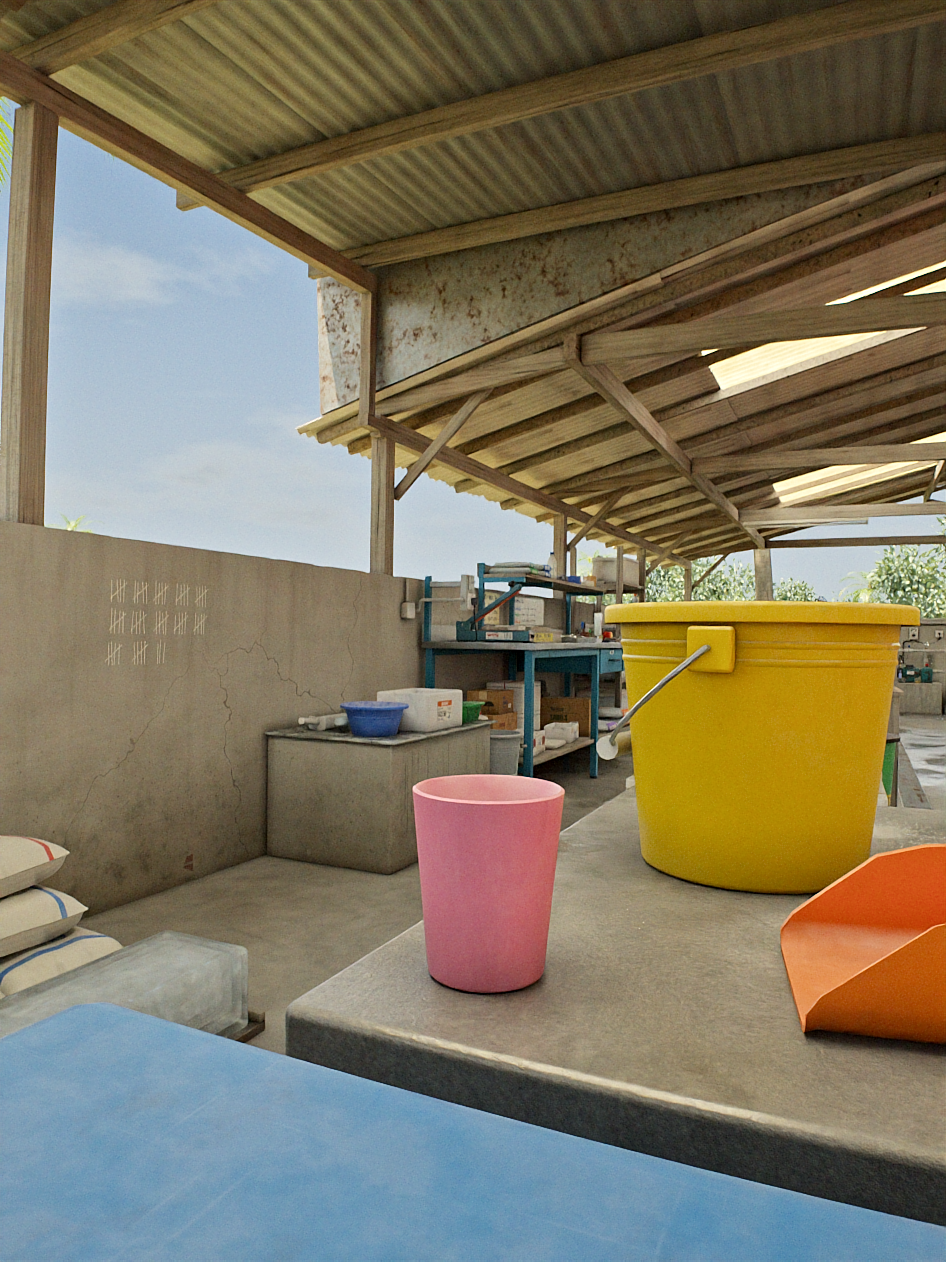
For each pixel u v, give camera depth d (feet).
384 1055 1.176
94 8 7.378
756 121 9.529
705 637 1.767
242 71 8.473
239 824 10.393
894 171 10.311
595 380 13.210
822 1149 0.928
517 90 8.715
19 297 7.665
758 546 36.439
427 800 1.317
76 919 6.147
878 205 10.704
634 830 2.441
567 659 17.675
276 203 11.488
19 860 5.961
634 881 1.926
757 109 9.247
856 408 20.604
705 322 11.575
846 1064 1.082
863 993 1.122
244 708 10.462
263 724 10.800
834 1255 0.588
